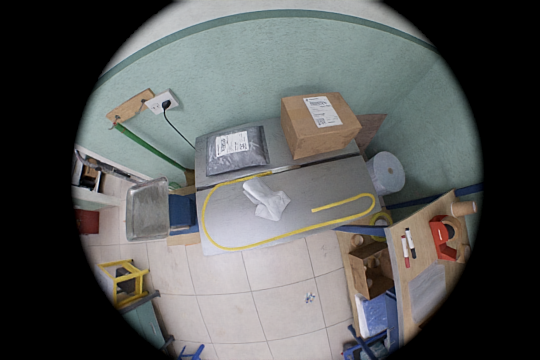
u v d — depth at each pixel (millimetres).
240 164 519
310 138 428
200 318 907
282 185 533
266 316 944
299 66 436
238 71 407
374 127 910
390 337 346
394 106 741
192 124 582
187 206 580
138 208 425
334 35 319
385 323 654
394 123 821
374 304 723
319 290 1017
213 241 467
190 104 474
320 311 951
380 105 724
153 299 921
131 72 247
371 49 362
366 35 308
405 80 510
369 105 718
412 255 363
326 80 517
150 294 936
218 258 1106
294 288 1030
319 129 421
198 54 302
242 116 640
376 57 396
